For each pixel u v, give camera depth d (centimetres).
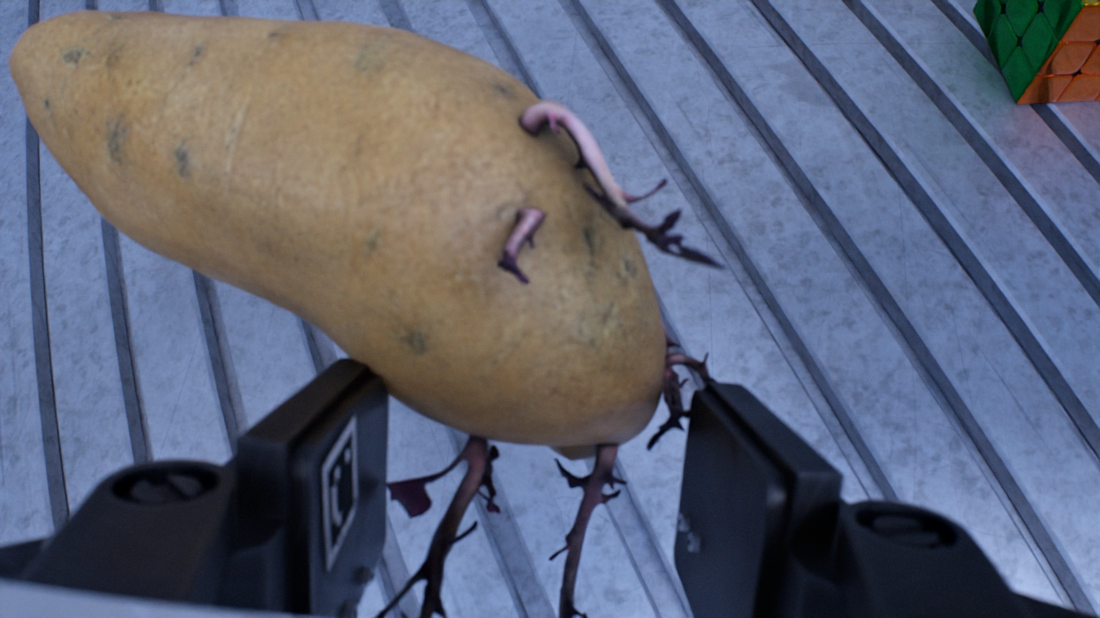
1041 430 21.6
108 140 9.1
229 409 25.2
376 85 8.7
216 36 9.3
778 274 24.8
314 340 26.5
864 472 22.8
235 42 9.2
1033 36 25.0
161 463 6.2
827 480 6.7
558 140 9.5
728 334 24.0
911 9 29.6
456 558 21.6
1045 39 24.3
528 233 8.3
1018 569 19.9
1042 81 25.6
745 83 28.5
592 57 29.7
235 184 8.8
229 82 8.9
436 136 8.6
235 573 5.8
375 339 9.2
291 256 9.0
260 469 6.4
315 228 8.6
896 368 23.0
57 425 25.9
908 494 21.2
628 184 26.9
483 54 30.3
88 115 9.2
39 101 9.5
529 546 21.6
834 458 21.9
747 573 7.2
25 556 5.2
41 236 30.0
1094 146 25.9
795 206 25.9
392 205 8.4
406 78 8.7
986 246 24.5
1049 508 20.6
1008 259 24.2
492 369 9.2
